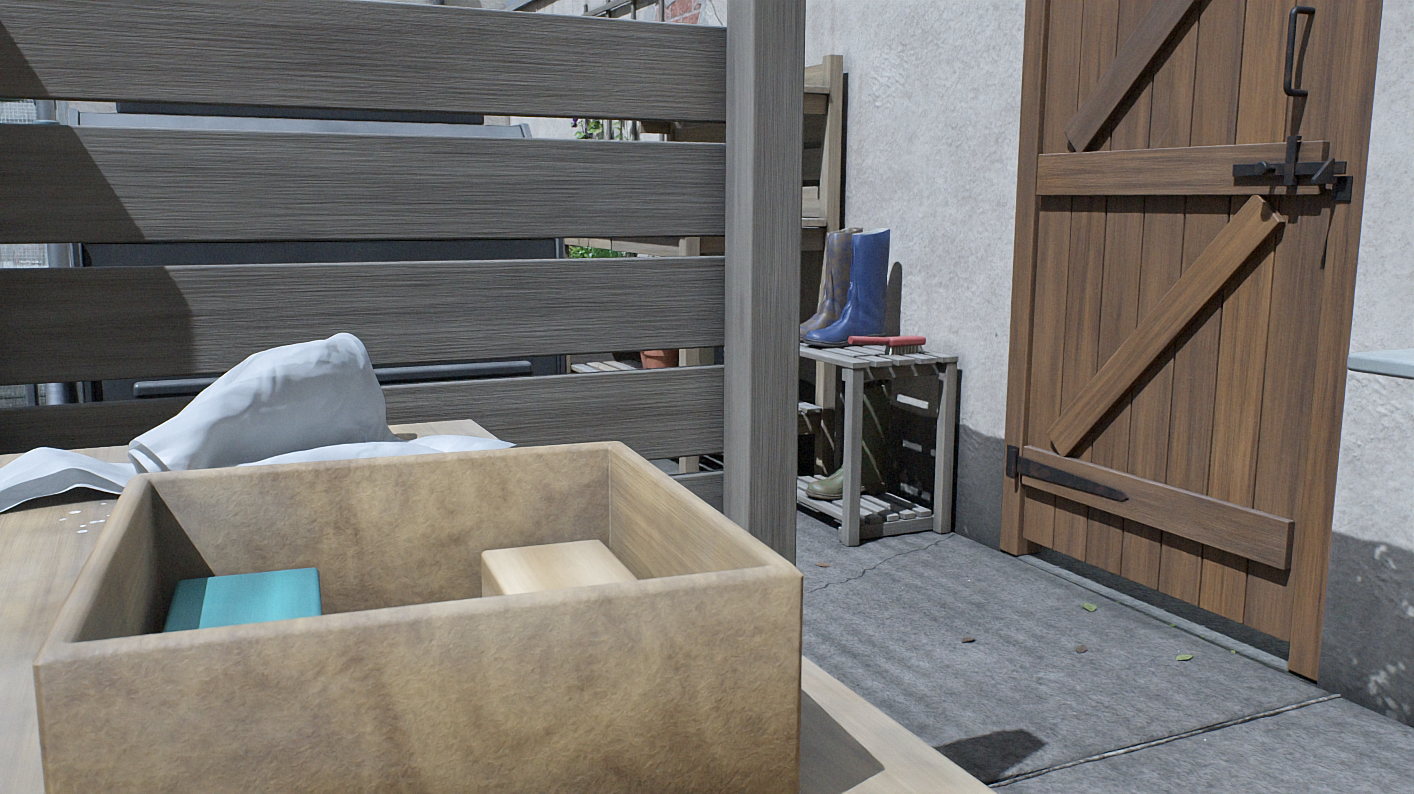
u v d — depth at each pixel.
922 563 2.976
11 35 1.072
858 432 3.062
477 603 0.293
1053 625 2.544
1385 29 2.033
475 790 0.298
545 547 0.465
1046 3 2.803
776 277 1.369
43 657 0.260
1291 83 2.221
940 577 2.861
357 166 1.219
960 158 3.131
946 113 3.173
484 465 0.467
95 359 1.142
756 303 1.363
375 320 1.251
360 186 1.223
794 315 1.387
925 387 3.346
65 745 0.263
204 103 1.149
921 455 3.386
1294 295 2.245
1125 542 2.691
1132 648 2.414
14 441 1.123
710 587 0.312
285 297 1.208
